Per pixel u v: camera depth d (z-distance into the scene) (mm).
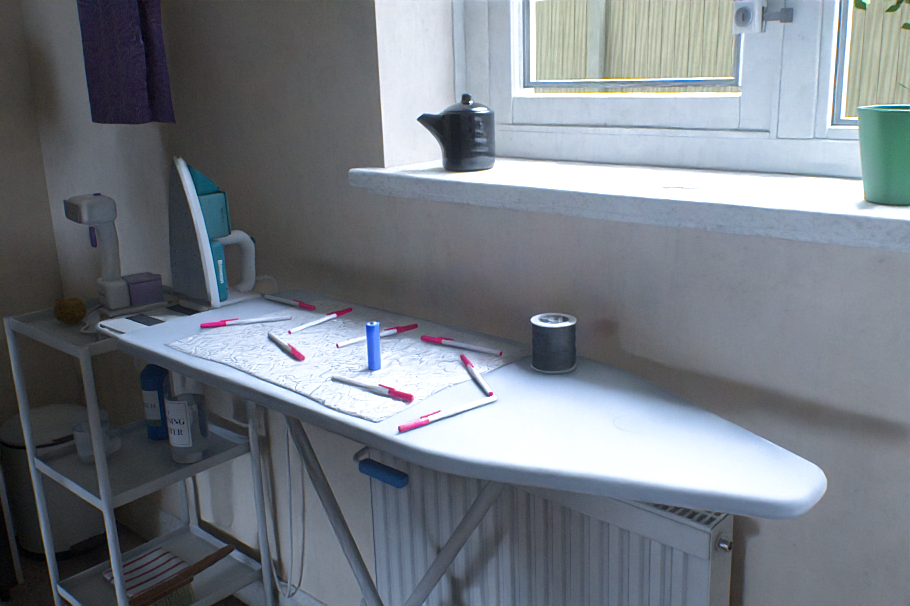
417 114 1596
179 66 1918
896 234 970
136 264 2245
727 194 1151
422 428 1049
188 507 2279
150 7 1722
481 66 1641
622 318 1287
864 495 1105
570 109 1535
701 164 1390
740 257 1145
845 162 1246
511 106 1620
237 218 1899
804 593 1190
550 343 1202
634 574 1252
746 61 1312
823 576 1166
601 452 972
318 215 1711
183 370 1317
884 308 1040
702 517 1193
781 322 1128
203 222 1588
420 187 1444
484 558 1465
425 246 1531
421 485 1529
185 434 1914
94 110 1864
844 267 1060
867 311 1053
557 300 1360
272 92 1722
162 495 2434
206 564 2012
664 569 1220
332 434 1839
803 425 1139
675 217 1145
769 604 1230
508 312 1434
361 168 1562
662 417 1059
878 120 1017
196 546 2212
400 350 1327
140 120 1770
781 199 1099
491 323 1465
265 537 2036
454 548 1294
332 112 1617
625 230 1251
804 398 1130
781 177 1277
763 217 1066
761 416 1175
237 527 2192
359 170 1541
